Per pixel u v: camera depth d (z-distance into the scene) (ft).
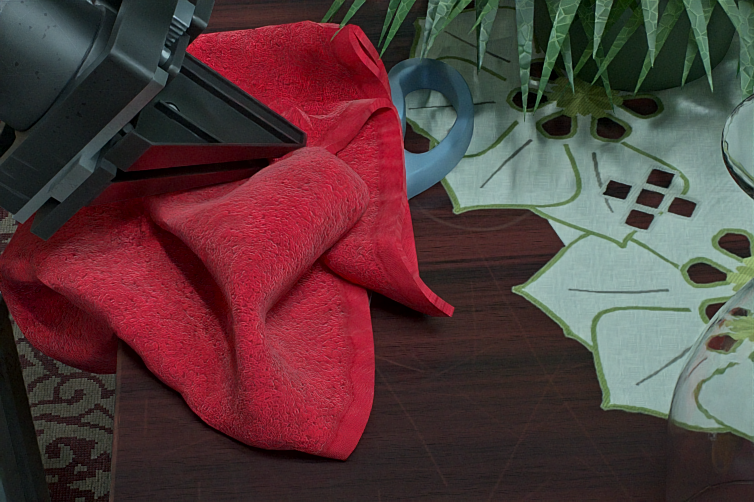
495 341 2.310
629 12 2.546
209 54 2.552
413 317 2.345
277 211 2.211
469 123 2.573
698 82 2.696
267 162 2.428
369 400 2.198
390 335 2.322
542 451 2.172
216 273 2.191
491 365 2.279
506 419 2.211
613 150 2.583
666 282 2.380
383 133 2.436
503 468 2.154
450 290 2.381
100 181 2.194
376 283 2.295
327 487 2.138
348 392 2.193
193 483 2.146
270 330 2.249
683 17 2.556
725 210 2.483
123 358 2.301
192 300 2.300
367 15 2.846
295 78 2.499
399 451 2.177
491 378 2.262
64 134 2.165
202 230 2.221
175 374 2.227
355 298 2.312
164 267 2.338
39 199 2.255
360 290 2.323
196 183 2.356
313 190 2.244
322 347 2.245
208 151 2.267
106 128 2.151
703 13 2.266
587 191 2.518
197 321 2.275
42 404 4.883
